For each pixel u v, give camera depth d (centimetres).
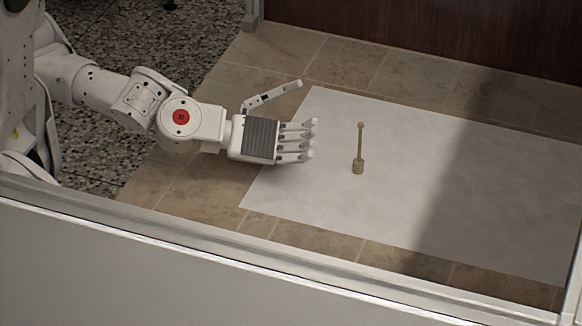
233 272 86.5
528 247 197.0
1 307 99.5
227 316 89.7
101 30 383.0
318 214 202.7
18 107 193.8
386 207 204.5
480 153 216.9
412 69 238.1
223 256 86.8
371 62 239.8
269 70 236.8
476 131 222.2
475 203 205.8
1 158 177.8
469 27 235.5
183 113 199.4
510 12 230.2
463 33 236.8
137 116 200.1
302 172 211.5
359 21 243.8
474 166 213.9
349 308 84.6
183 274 88.6
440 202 205.8
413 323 83.3
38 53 211.2
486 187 209.3
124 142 336.5
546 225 201.5
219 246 87.7
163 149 206.8
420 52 243.1
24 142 203.7
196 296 89.6
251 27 246.7
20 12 182.5
